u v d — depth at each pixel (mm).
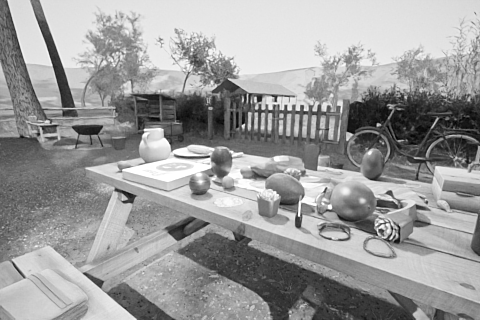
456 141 4680
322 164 3300
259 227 627
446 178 761
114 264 1065
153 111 8246
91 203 2602
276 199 680
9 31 6621
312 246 551
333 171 1107
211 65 33105
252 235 643
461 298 412
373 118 5473
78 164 4160
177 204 798
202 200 790
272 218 676
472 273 468
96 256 1039
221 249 1832
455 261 503
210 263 1673
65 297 712
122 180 972
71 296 718
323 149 5964
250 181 978
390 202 803
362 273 498
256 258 1734
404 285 458
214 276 1548
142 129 8017
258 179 1005
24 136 6758
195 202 773
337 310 1307
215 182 969
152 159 1163
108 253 1079
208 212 722
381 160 1002
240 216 684
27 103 7101
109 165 1191
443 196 766
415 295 451
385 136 3902
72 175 3535
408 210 661
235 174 1069
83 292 738
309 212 718
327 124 5404
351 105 5743
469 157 5045
